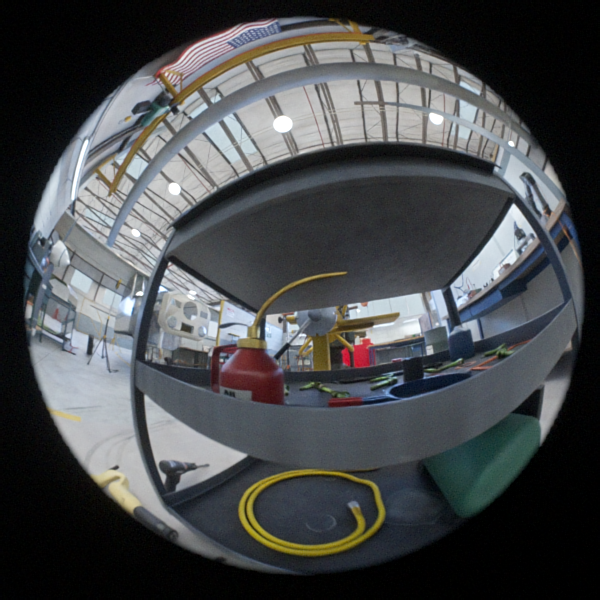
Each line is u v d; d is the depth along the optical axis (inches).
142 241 238.74
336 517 4.02
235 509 4.23
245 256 12.00
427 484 4.54
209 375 14.34
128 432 10.48
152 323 64.78
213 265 12.69
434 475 4.01
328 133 126.24
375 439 2.46
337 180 6.35
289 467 13.97
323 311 32.47
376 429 2.58
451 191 5.56
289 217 8.83
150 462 3.44
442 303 92.90
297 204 7.98
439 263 12.79
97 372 25.79
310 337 38.83
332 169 7.00
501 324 33.71
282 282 16.19
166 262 11.48
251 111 85.34
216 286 16.53
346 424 2.85
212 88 38.28
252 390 5.57
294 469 13.48
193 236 8.86
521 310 21.06
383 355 255.54
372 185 6.62
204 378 13.54
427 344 85.55
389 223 9.01
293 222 9.21
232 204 8.58
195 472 10.84
